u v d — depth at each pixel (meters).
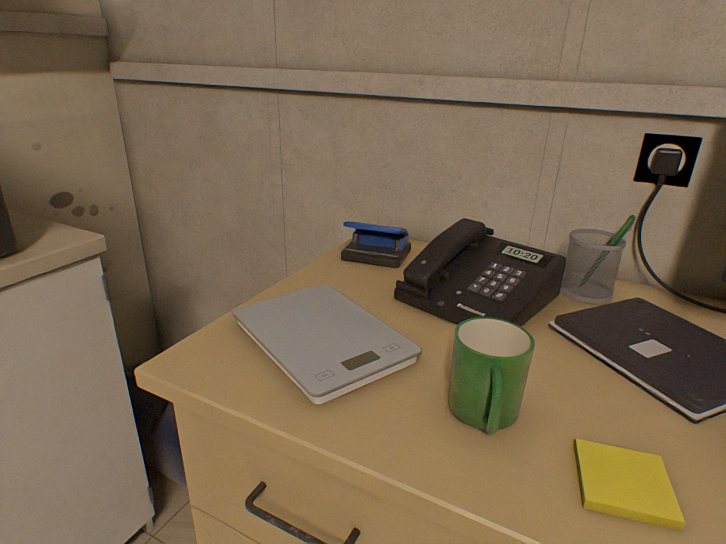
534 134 0.844
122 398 1.012
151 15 1.151
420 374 0.586
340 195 1.078
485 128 0.879
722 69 0.695
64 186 1.235
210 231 1.316
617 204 0.821
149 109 1.263
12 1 1.051
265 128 1.110
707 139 0.732
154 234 1.434
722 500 0.427
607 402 0.546
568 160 0.833
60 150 1.207
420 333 0.673
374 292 0.785
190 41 1.124
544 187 0.866
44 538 0.919
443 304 0.708
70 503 0.953
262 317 0.663
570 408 0.535
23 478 0.856
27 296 0.796
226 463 0.615
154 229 1.426
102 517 1.031
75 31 1.162
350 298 0.764
